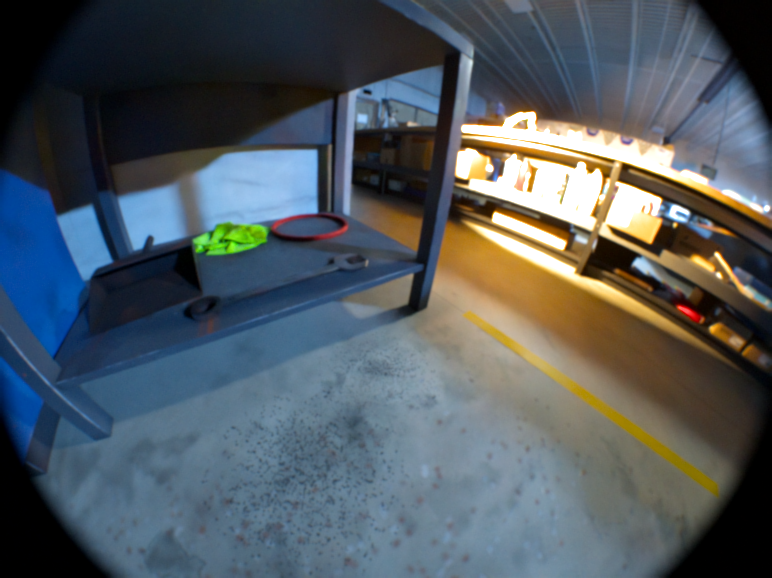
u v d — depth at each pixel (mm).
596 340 626
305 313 657
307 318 639
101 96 249
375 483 288
